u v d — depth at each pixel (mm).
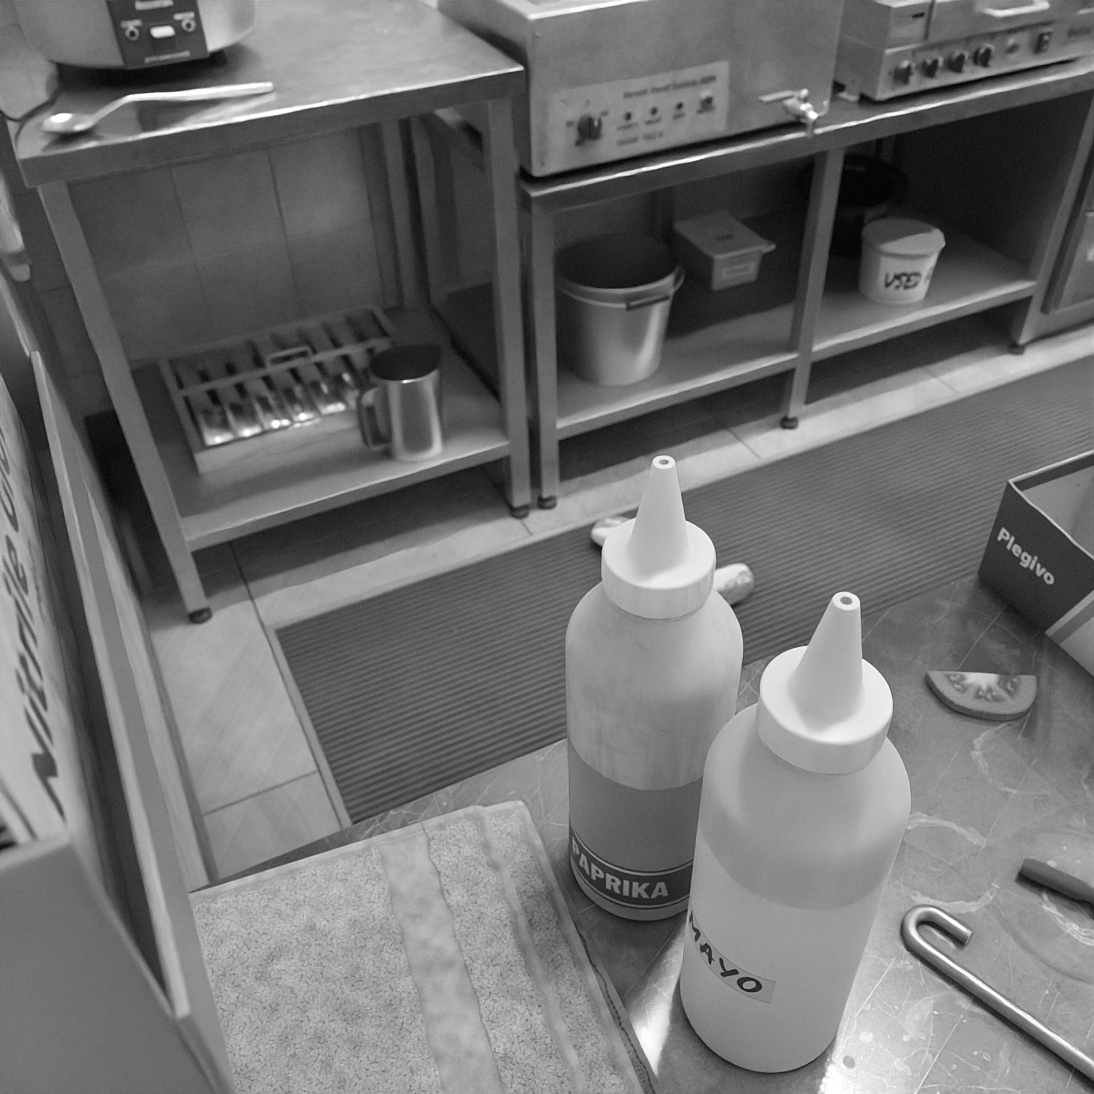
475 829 575
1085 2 2073
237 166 2187
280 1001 506
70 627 283
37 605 241
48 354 1893
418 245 2473
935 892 557
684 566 422
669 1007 515
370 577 2081
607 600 443
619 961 533
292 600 2038
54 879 143
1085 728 636
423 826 577
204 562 2127
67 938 151
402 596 2041
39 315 2011
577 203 1783
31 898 143
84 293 1542
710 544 432
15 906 143
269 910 542
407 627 1975
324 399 2122
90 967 157
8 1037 158
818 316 2406
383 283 2491
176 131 1439
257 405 2112
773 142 1886
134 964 161
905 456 2333
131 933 216
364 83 1563
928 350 2662
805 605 1994
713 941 442
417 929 532
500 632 1962
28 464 313
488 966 516
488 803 606
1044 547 667
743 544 2130
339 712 1825
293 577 2087
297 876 556
